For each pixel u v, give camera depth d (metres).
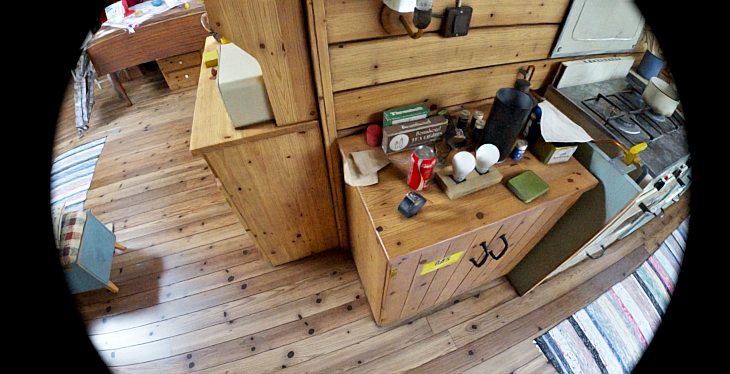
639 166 0.722
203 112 0.893
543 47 0.938
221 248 1.508
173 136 2.126
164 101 2.462
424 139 0.860
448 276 0.961
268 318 1.278
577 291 1.359
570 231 0.976
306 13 0.622
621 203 0.762
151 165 1.917
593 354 1.146
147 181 1.816
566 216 0.980
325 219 1.293
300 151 0.943
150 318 1.240
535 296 1.351
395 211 0.718
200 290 1.350
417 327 1.264
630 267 1.432
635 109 0.971
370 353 1.191
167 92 2.565
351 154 0.763
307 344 1.210
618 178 0.755
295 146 0.920
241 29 0.610
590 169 0.842
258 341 1.209
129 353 1.117
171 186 1.790
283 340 1.217
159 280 1.370
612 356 1.127
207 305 1.303
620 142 0.830
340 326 1.266
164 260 1.446
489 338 1.227
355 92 0.823
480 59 0.888
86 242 1.151
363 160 0.764
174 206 1.685
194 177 1.844
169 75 2.467
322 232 1.366
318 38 0.656
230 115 0.787
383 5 0.657
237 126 0.827
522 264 1.284
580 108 0.943
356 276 1.422
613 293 1.335
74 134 2.184
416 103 0.935
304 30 0.664
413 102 0.927
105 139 2.110
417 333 1.247
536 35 0.887
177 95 2.523
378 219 0.702
